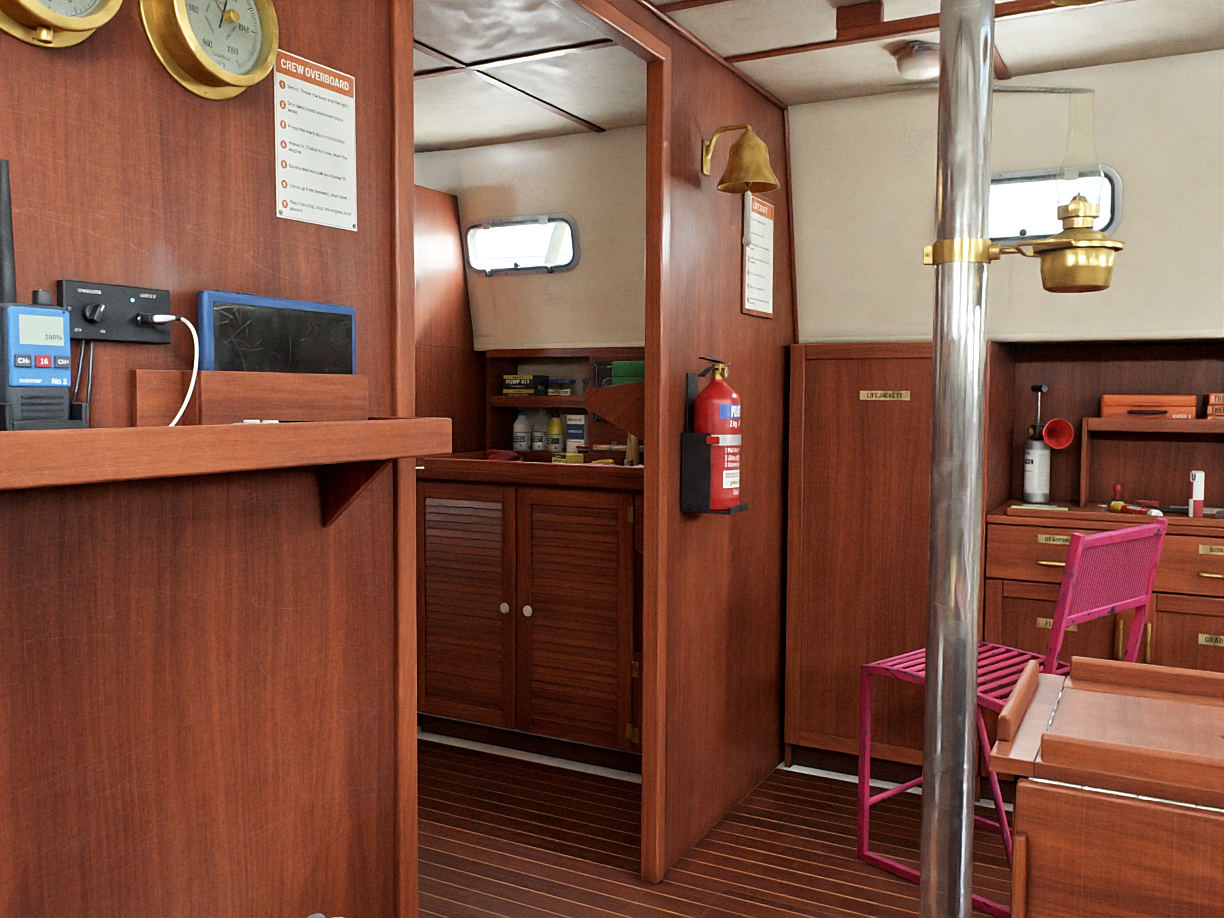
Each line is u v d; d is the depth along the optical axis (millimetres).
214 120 1238
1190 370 3018
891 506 2942
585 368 3725
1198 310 2651
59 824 1092
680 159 2398
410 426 1299
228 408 1217
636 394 2461
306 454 1144
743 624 2856
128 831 1166
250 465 1075
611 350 3471
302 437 1138
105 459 928
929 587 1561
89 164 1098
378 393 1510
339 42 1417
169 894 1217
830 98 2926
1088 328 2781
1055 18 2296
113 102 1120
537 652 3166
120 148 1129
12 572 1039
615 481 2984
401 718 1562
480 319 3691
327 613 1432
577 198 3396
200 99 1219
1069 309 2791
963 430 1516
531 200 3478
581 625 3088
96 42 1100
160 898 1206
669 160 2318
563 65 2644
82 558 1105
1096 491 3151
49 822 1082
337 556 1446
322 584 1422
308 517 1395
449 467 3263
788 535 3085
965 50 1486
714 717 2692
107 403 1126
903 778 3008
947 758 1546
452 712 3325
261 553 1324
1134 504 3020
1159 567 2625
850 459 2992
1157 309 2694
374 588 1516
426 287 3474
